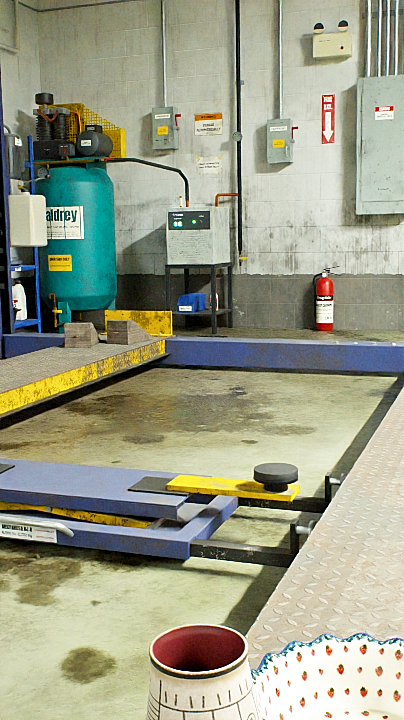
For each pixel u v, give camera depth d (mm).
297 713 1021
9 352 5187
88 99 7051
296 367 4593
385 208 6235
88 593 1838
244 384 4314
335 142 6429
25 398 3431
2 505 2247
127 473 2296
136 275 7142
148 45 6808
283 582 1450
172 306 7075
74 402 3933
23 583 1897
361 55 6272
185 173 6864
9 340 5175
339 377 4467
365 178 6245
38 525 1982
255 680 973
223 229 6580
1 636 1648
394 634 1257
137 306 7182
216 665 892
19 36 6725
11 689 1454
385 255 6430
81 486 2185
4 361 4064
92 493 2124
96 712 1380
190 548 1936
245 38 6540
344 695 1049
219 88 6666
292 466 2072
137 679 1479
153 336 4938
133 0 6773
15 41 6793
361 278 6516
